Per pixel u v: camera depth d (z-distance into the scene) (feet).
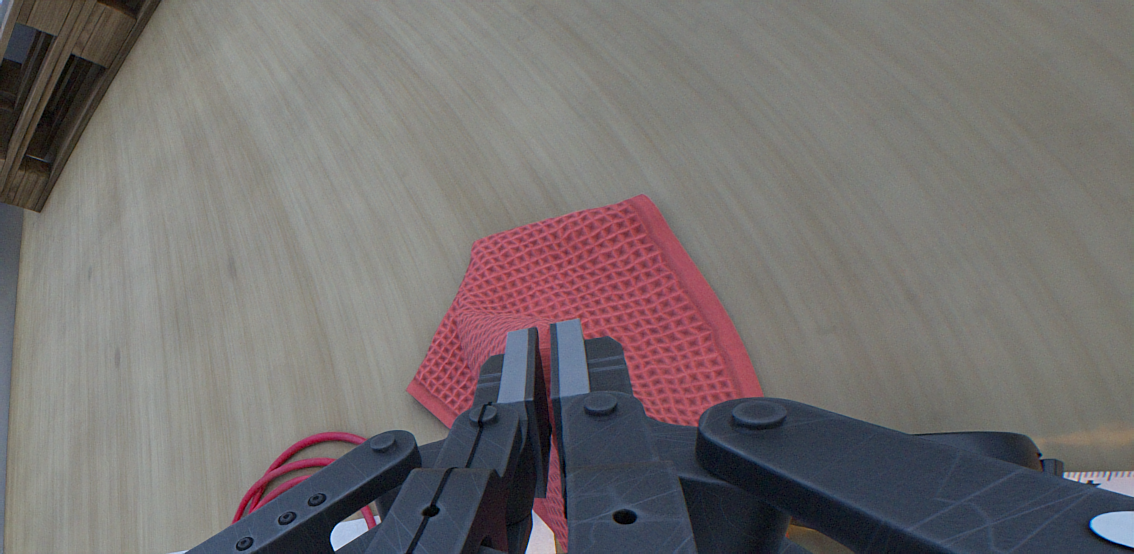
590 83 0.263
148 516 1.775
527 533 0.169
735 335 0.200
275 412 1.157
